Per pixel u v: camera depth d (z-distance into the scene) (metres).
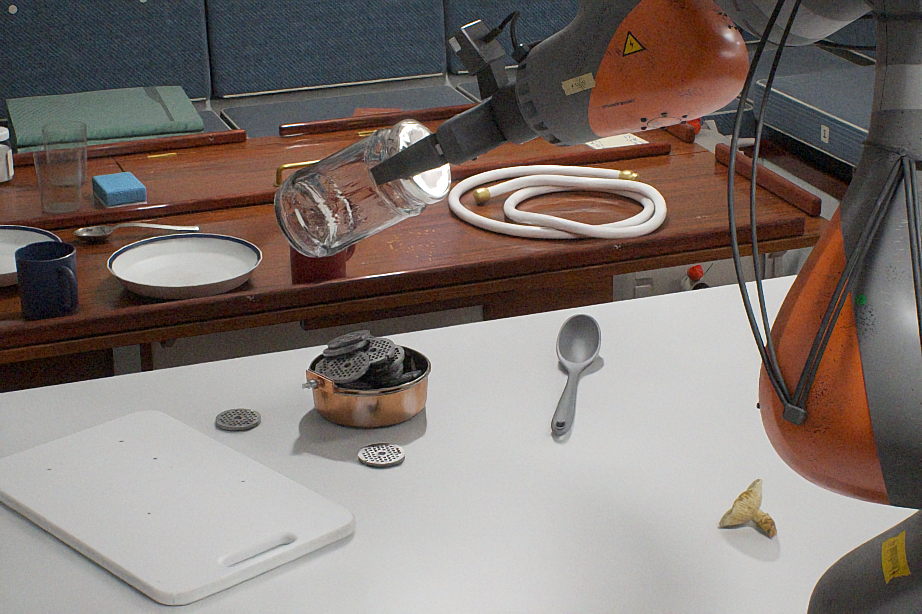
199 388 2.372
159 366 3.124
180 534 1.987
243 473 2.117
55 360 3.430
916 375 1.345
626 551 1.975
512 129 1.777
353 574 1.936
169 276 2.755
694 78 1.646
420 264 2.803
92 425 2.274
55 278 2.580
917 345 1.351
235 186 3.155
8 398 2.349
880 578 1.444
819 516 2.043
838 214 1.413
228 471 2.122
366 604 1.881
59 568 1.953
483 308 3.298
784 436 1.406
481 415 2.290
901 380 1.348
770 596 1.888
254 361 2.449
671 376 2.392
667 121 1.701
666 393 2.344
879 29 1.410
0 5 4.433
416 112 3.491
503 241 2.893
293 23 4.685
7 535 2.020
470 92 4.777
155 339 2.586
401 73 4.811
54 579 1.932
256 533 1.987
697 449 2.198
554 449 2.201
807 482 2.117
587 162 3.249
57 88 4.521
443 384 2.376
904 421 1.348
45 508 2.044
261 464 2.139
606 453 2.190
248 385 2.379
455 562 1.957
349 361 2.251
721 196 3.084
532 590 1.903
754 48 5.218
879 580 1.443
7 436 2.248
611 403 2.318
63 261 2.580
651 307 2.611
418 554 1.974
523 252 2.847
